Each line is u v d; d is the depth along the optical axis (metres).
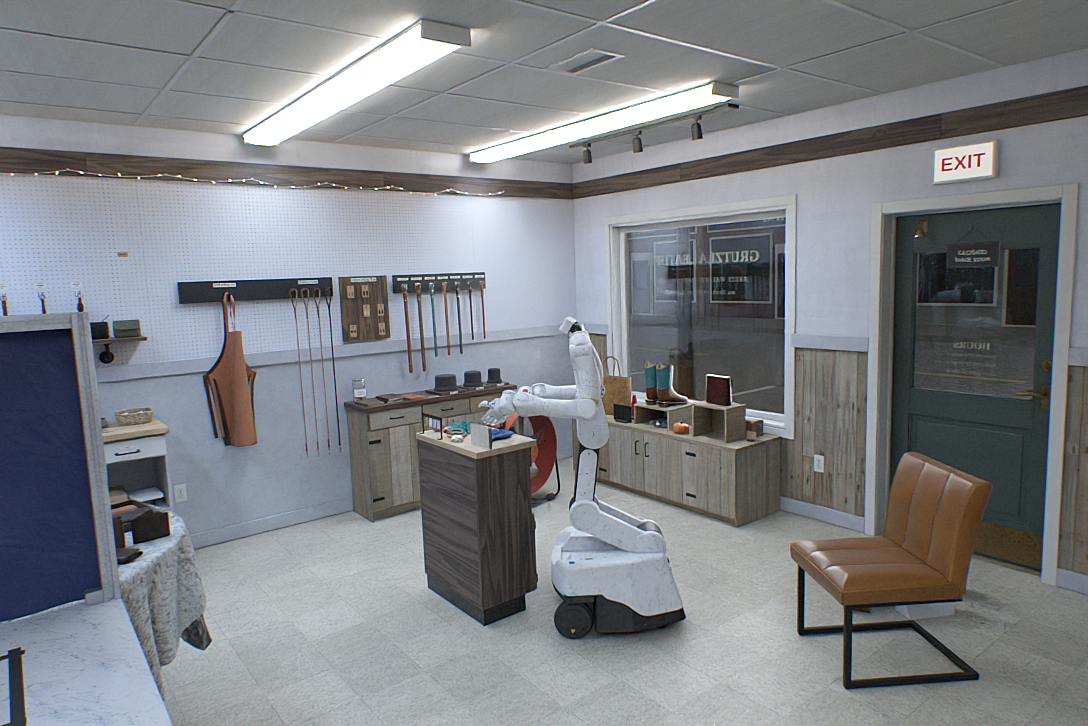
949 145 3.941
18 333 1.822
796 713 2.764
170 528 2.611
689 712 2.793
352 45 2.983
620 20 2.801
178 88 3.541
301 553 4.569
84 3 2.454
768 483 4.928
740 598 3.732
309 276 5.050
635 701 2.876
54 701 1.478
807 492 4.876
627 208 5.956
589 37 2.988
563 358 6.566
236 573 4.292
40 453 1.873
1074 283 3.553
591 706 2.853
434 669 3.163
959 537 2.833
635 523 3.613
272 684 3.094
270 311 4.901
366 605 3.808
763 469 4.878
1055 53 3.498
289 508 5.087
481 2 2.563
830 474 4.725
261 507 4.964
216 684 3.110
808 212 4.653
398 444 5.152
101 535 1.917
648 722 2.740
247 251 4.779
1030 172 3.652
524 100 4.040
